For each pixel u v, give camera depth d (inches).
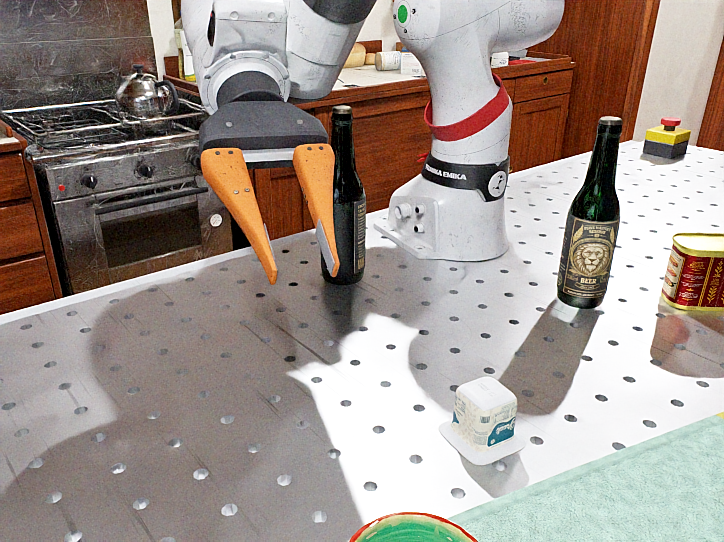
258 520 19.41
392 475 21.13
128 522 19.35
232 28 22.01
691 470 21.27
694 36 131.90
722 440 22.63
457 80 32.49
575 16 128.05
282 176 82.60
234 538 18.81
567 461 21.80
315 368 26.71
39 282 67.37
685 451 22.09
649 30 118.26
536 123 125.66
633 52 121.02
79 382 25.78
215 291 33.00
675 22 125.32
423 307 31.56
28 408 24.28
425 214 37.04
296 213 86.11
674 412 24.26
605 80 126.72
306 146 22.30
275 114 22.52
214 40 22.23
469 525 19.08
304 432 23.05
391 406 24.43
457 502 20.10
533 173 52.21
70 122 79.54
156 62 91.75
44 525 19.27
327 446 22.38
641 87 123.44
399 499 20.19
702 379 26.21
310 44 25.95
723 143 145.34
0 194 62.20
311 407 24.35
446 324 30.06
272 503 20.02
